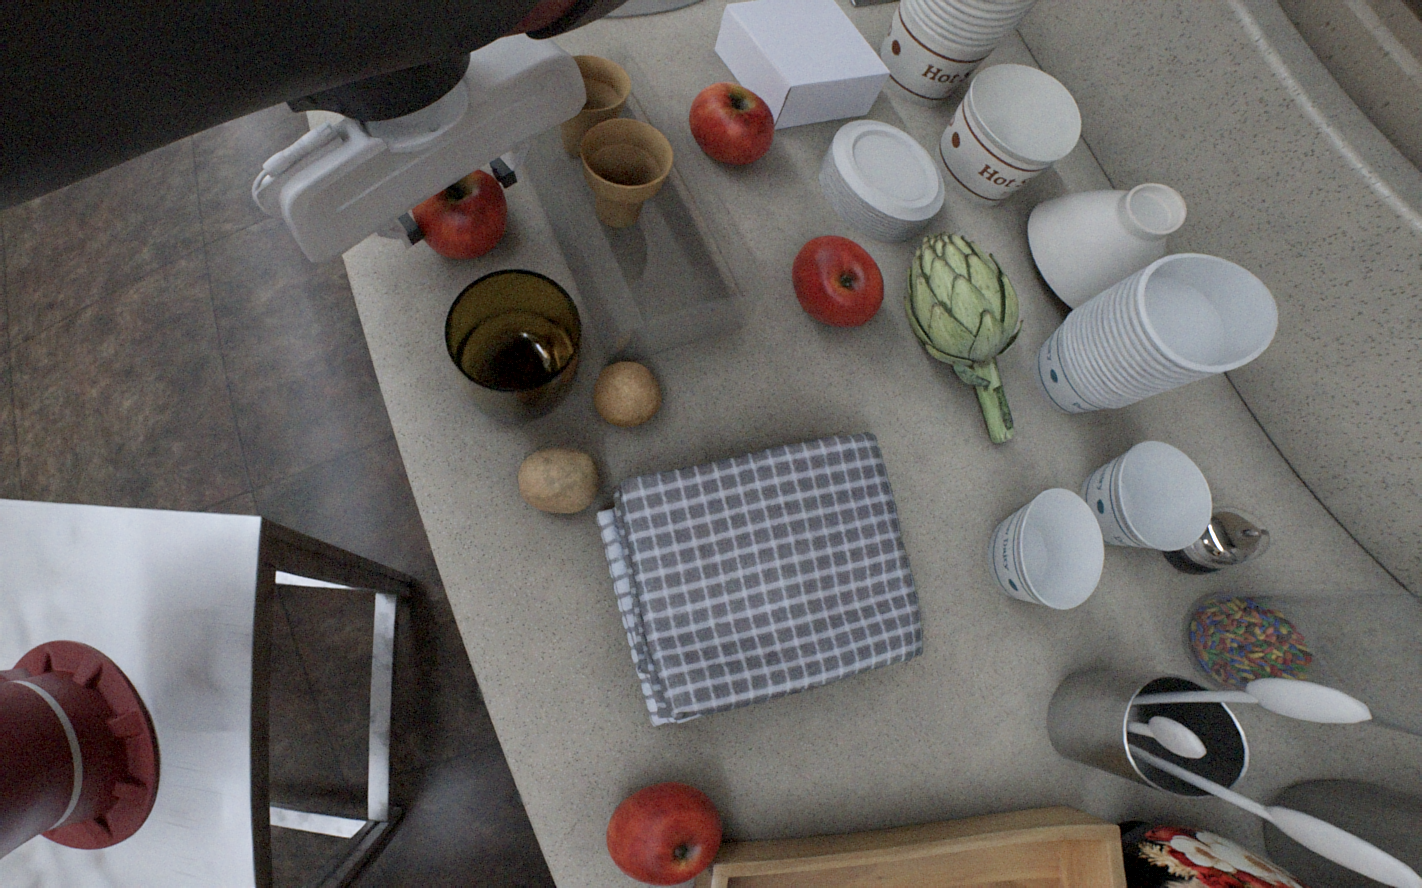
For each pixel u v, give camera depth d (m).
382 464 1.407
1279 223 0.447
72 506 0.619
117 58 0.063
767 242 0.513
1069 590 0.427
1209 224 0.476
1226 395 0.496
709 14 0.558
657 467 0.485
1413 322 0.421
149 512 0.617
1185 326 0.379
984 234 0.519
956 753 0.449
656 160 0.462
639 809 0.399
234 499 1.396
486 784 1.305
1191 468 0.424
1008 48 0.559
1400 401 0.434
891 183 0.481
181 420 1.425
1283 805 0.433
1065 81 0.537
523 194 0.520
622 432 0.489
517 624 0.468
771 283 0.507
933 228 0.519
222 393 1.434
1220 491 0.481
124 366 1.449
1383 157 0.419
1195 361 0.374
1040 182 0.531
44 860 0.558
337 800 1.298
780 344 0.499
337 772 1.307
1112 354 0.392
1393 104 0.421
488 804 1.298
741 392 0.493
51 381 1.447
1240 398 0.495
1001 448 0.487
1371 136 0.422
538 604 0.470
